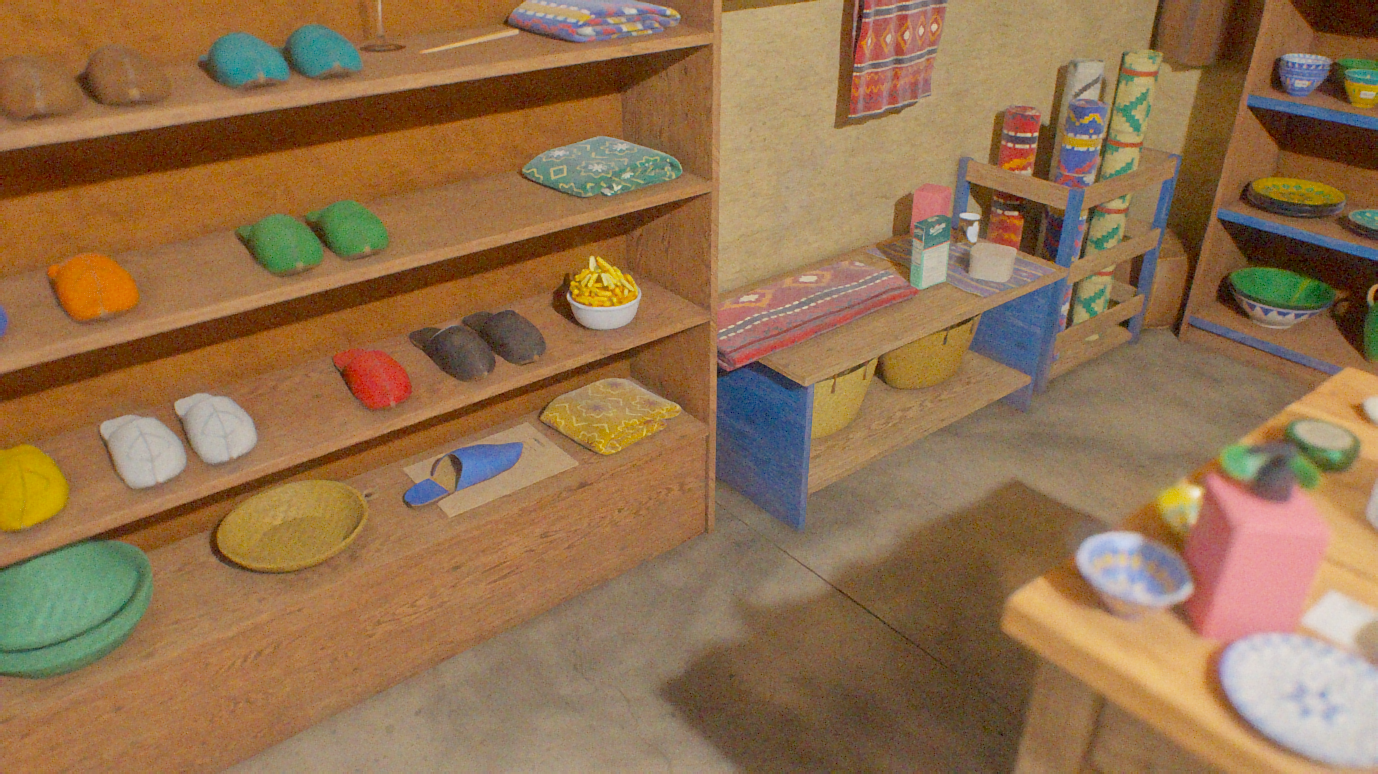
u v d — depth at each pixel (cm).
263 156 171.4
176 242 167.6
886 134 272.2
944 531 240.9
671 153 205.0
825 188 265.0
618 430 214.7
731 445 250.5
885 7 238.0
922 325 238.5
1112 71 331.5
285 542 186.6
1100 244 307.3
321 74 146.2
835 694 195.5
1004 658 204.2
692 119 196.4
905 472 262.8
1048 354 293.3
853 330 236.0
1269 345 307.9
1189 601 92.0
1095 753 96.7
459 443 218.1
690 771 179.5
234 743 178.4
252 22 162.4
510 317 195.2
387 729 187.5
